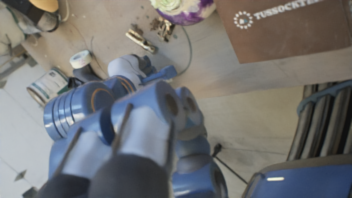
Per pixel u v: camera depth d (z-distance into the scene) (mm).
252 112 1419
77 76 670
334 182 352
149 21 409
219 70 386
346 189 330
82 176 88
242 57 215
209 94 442
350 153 394
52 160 250
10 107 2968
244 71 357
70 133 114
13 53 3065
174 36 396
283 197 408
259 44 196
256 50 201
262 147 1581
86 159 94
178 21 283
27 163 3045
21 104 3038
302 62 293
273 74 330
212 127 1783
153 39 434
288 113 1260
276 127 1381
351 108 518
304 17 162
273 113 1324
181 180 146
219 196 133
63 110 255
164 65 466
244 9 184
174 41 405
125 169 66
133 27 442
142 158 70
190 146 152
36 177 3097
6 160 2917
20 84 3042
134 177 64
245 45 205
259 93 1289
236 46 211
